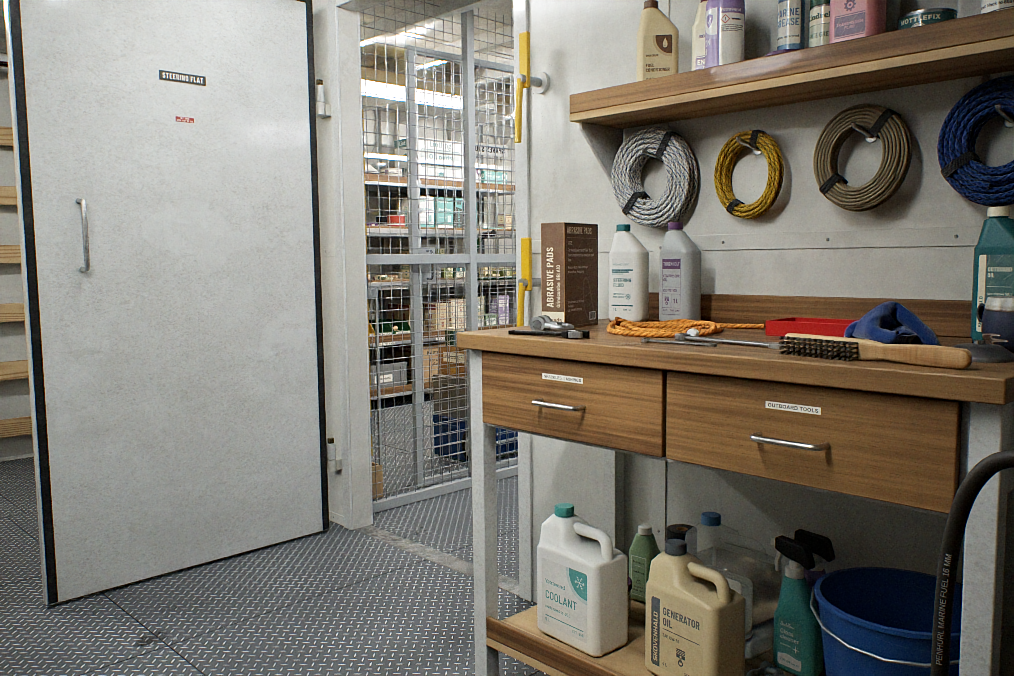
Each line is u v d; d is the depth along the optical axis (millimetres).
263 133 2835
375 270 6098
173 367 2666
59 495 2450
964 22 1361
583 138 2204
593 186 2191
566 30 2218
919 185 1612
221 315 2769
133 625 2334
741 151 1878
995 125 1512
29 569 2769
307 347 3004
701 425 1389
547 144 2297
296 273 2955
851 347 1232
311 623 2334
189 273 2684
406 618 2360
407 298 6319
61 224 2411
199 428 2738
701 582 1634
